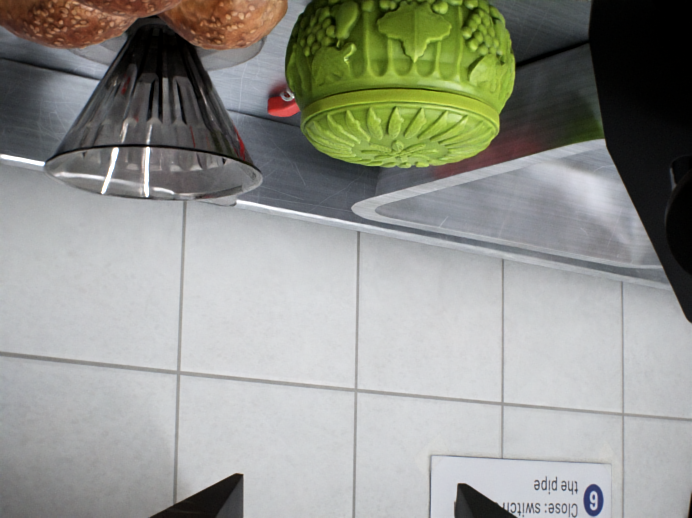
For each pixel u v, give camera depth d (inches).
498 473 42.08
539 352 43.95
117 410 34.01
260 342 37.05
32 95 32.28
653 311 47.98
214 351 36.07
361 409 39.00
